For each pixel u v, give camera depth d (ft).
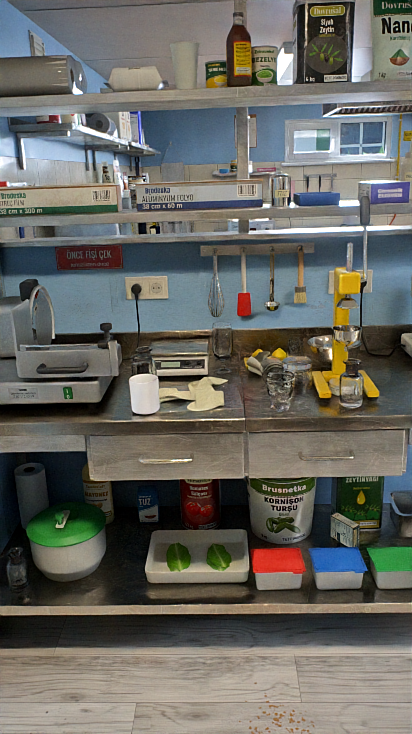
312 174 20.715
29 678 6.274
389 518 7.470
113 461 5.557
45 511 6.800
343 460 5.478
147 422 5.399
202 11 8.872
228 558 6.747
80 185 6.248
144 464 5.556
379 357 6.936
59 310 7.289
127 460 5.549
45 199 6.281
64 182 10.675
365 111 15.427
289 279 7.085
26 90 5.803
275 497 6.814
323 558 6.330
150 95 5.698
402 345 6.800
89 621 7.049
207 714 5.779
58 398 5.657
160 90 5.684
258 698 5.934
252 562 6.312
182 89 5.675
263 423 5.365
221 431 5.402
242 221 6.997
